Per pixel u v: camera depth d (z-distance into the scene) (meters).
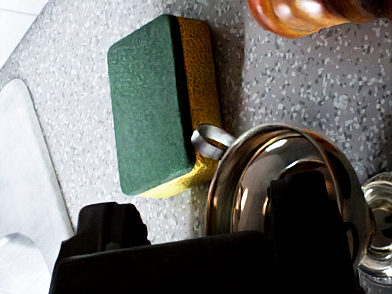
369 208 0.527
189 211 0.686
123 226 0.223
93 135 0.771
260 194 0.544
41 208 0.810
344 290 0.191
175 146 0.649
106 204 0.231
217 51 0.677
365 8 0.552
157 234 0.708
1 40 0.847
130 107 0.686
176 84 0.654
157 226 0.709
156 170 0.661
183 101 0.652
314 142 0.487
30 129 0.827
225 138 0.551
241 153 0.536
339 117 0.597
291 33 0.592
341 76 0.598
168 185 0.670
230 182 0.544
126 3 0.753
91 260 0.163
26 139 0.831
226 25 0.673
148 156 0.668
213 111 0.664
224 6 0.676
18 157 0.840
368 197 0.560
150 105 0.671
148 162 0.668
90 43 0.782
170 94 0.657
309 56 0.617
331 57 0.605
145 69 0.677
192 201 0.685
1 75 0.873
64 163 0.796
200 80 0.665
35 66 0.836
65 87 0.802
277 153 0.535
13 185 0.842
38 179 0.815
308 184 0.223
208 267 0.157
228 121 0.665
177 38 0.663
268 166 0.540
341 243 0.204
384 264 0.549
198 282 0.154
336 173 0.479
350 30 0.595
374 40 0.582
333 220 0.211
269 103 0.639
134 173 0.678
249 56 0.655
